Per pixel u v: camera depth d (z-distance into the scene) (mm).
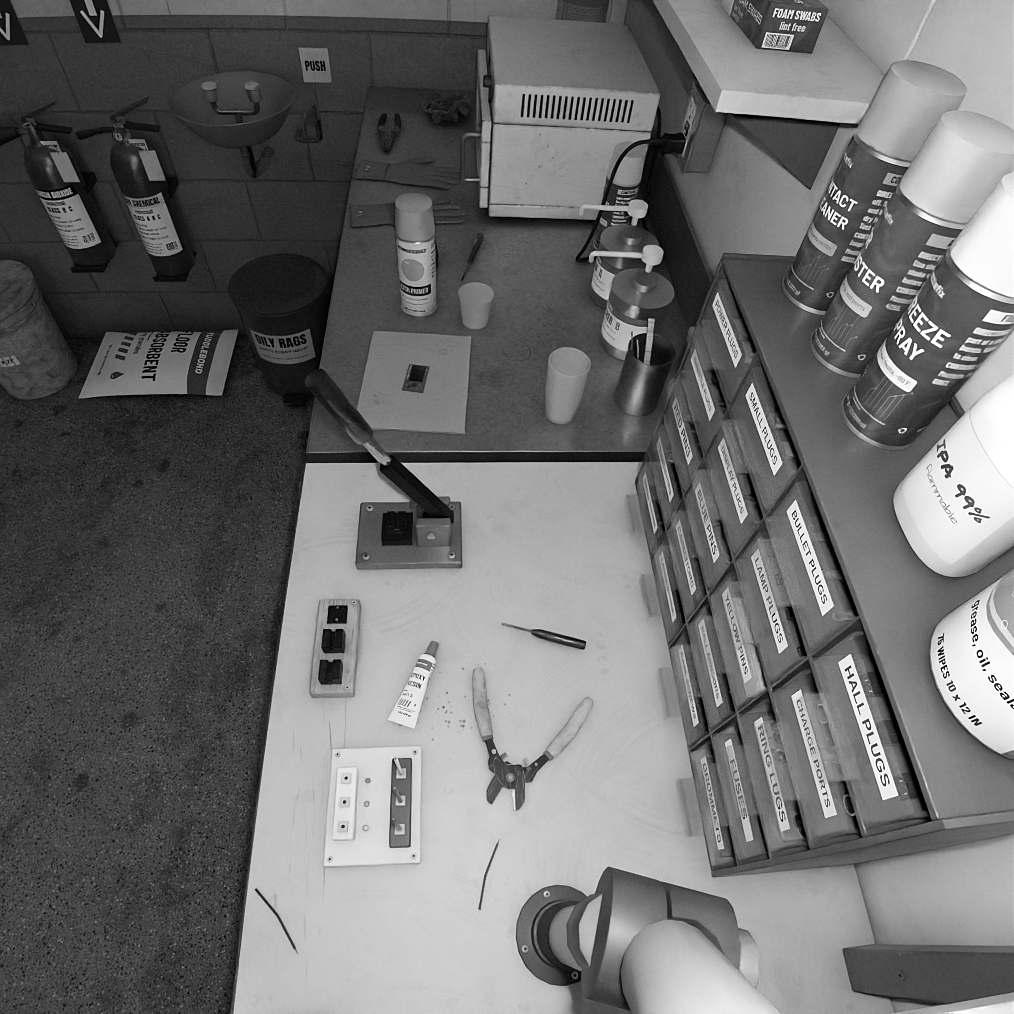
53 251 1985
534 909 628
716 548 649
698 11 663
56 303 2152
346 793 660
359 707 737
